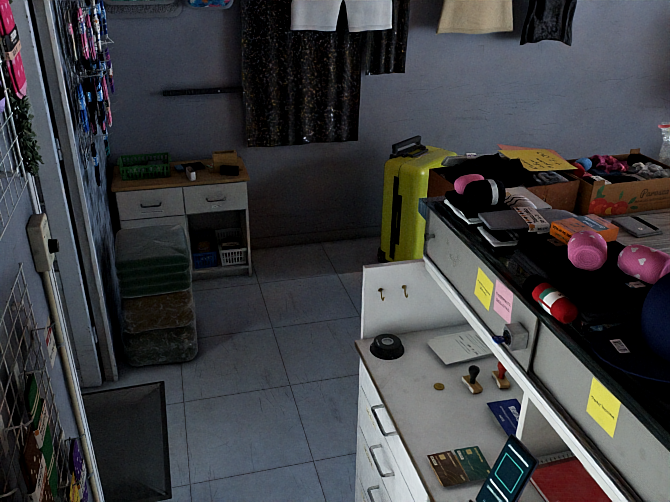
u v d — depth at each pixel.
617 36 3.875
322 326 3.151
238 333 3.090
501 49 3.721
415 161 3.462
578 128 4.098
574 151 4.169
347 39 3.417
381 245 3.706
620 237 2.573
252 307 3.301
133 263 2.618
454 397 1.478
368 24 3.344
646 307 0.925
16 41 1.215
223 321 3.182
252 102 3.451
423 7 3.494
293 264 3.722
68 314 2.534
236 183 3.300
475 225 1.393
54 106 2.212
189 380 2.769
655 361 0.904
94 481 1.882
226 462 2.350
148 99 3.342
